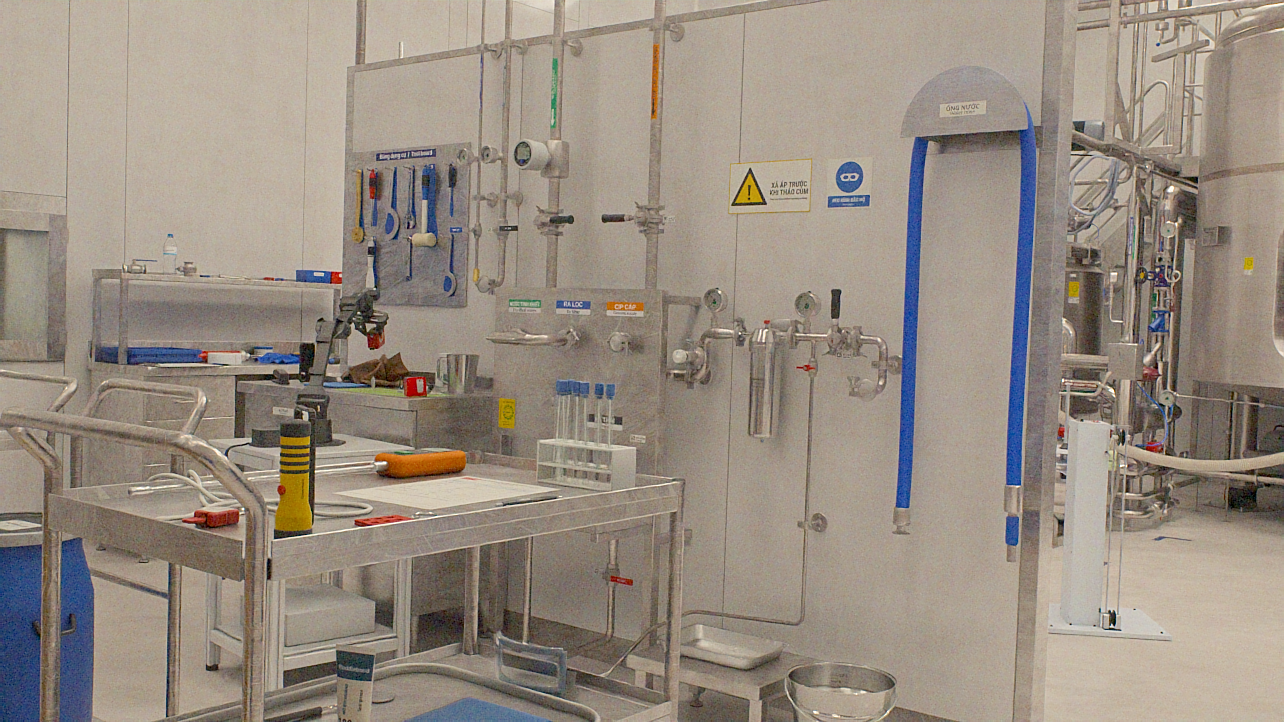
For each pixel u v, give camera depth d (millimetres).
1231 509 8409
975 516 3384
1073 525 4892
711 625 3946
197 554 1426
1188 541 7103
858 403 3606
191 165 6232
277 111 6613
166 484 1810
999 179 3331
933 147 3444
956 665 3424
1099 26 7531
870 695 3147
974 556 3387
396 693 2047
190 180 6232
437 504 1789
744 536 3863
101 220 5877
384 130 4925
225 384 5808
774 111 3776
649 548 3824
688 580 4002
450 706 1962
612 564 3963
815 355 3695
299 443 1474
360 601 3953
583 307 3975
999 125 3181
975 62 3370
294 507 1474
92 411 2928
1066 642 4715
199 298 6306
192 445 1319
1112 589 5712
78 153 5773
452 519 1590
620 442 3885
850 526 3628
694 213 3970
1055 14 3229
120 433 1397
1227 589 5799
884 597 3561
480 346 4595
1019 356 3210
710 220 3931
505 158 4394
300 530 1475
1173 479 10093
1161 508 7577
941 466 3445
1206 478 8423
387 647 3915
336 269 6973
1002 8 3320
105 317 5918
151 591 2695
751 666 3434
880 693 3156
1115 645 4695
